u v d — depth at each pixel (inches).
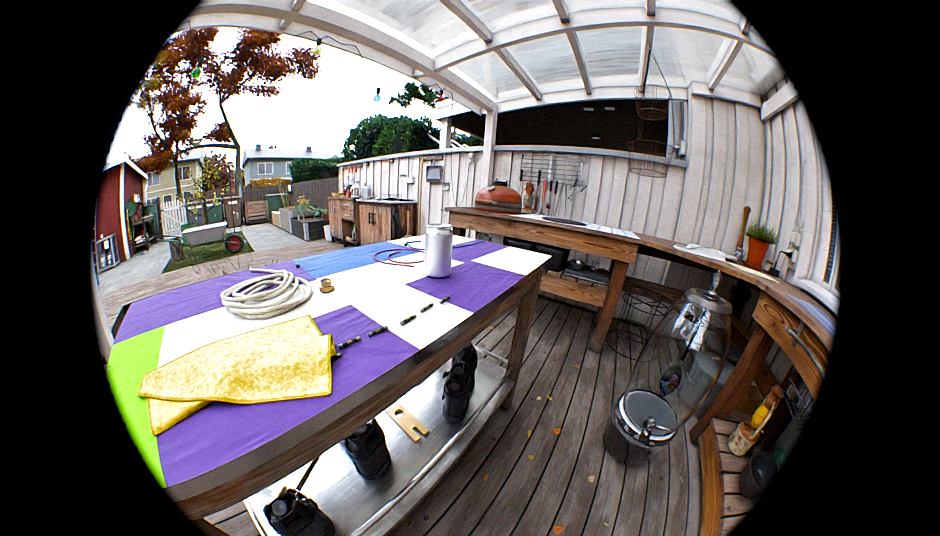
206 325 9.58
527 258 30.90
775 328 15.69
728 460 15.42
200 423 4.34
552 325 75.38
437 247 20.12
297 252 133.13
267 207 246.81
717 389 29.92
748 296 40.48
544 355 59.85
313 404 7.23
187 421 4.03
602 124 110.32
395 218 113.77
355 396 8.48
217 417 5.00
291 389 7.50
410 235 127.14
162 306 9.40
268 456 5.14
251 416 5.76
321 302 14.93
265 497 13.37
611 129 115.13
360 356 10.41
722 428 21.75
